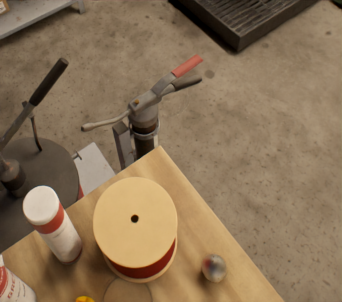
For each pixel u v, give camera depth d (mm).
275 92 2007
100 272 728
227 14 2367
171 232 665
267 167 1748
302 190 1668
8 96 2145
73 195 1083
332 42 2191
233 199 1669
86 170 1507
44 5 2420
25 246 770
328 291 1421
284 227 1577
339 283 1434
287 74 2074
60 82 2177
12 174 1003
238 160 1782
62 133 1959
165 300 689
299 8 2297
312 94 1979
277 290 1437
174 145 1861
